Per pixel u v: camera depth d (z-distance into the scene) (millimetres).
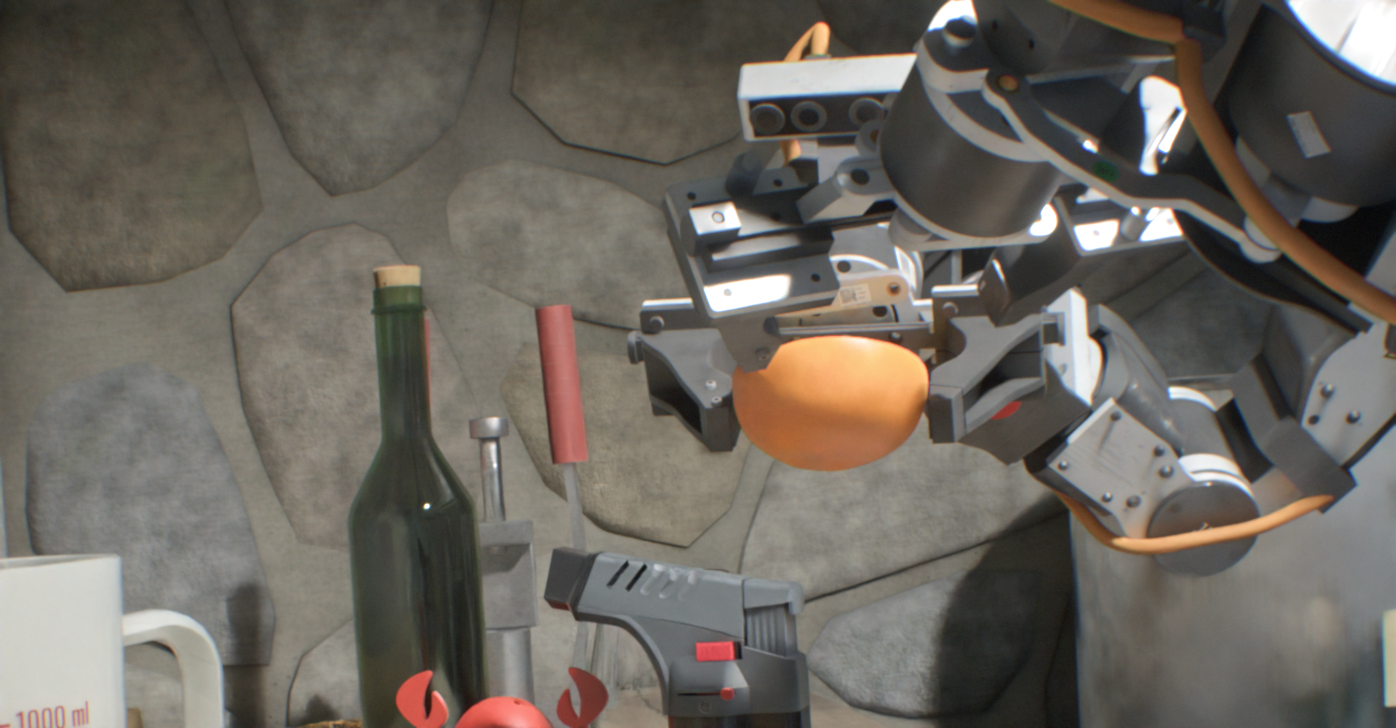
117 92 1654
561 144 1706
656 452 1722
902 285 851
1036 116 562
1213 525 1008
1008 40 569
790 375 763
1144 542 1009
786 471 1736
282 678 1707
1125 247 683
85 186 1657
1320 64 506
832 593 1755
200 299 1681
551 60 1693
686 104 1708
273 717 1708
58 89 1648
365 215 1691
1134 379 969
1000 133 592
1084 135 588
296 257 1678
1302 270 565
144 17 1653
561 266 1705
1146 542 1008
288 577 1703
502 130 1700
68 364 1672
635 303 1711
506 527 1400
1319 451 989
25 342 1666
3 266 1660
